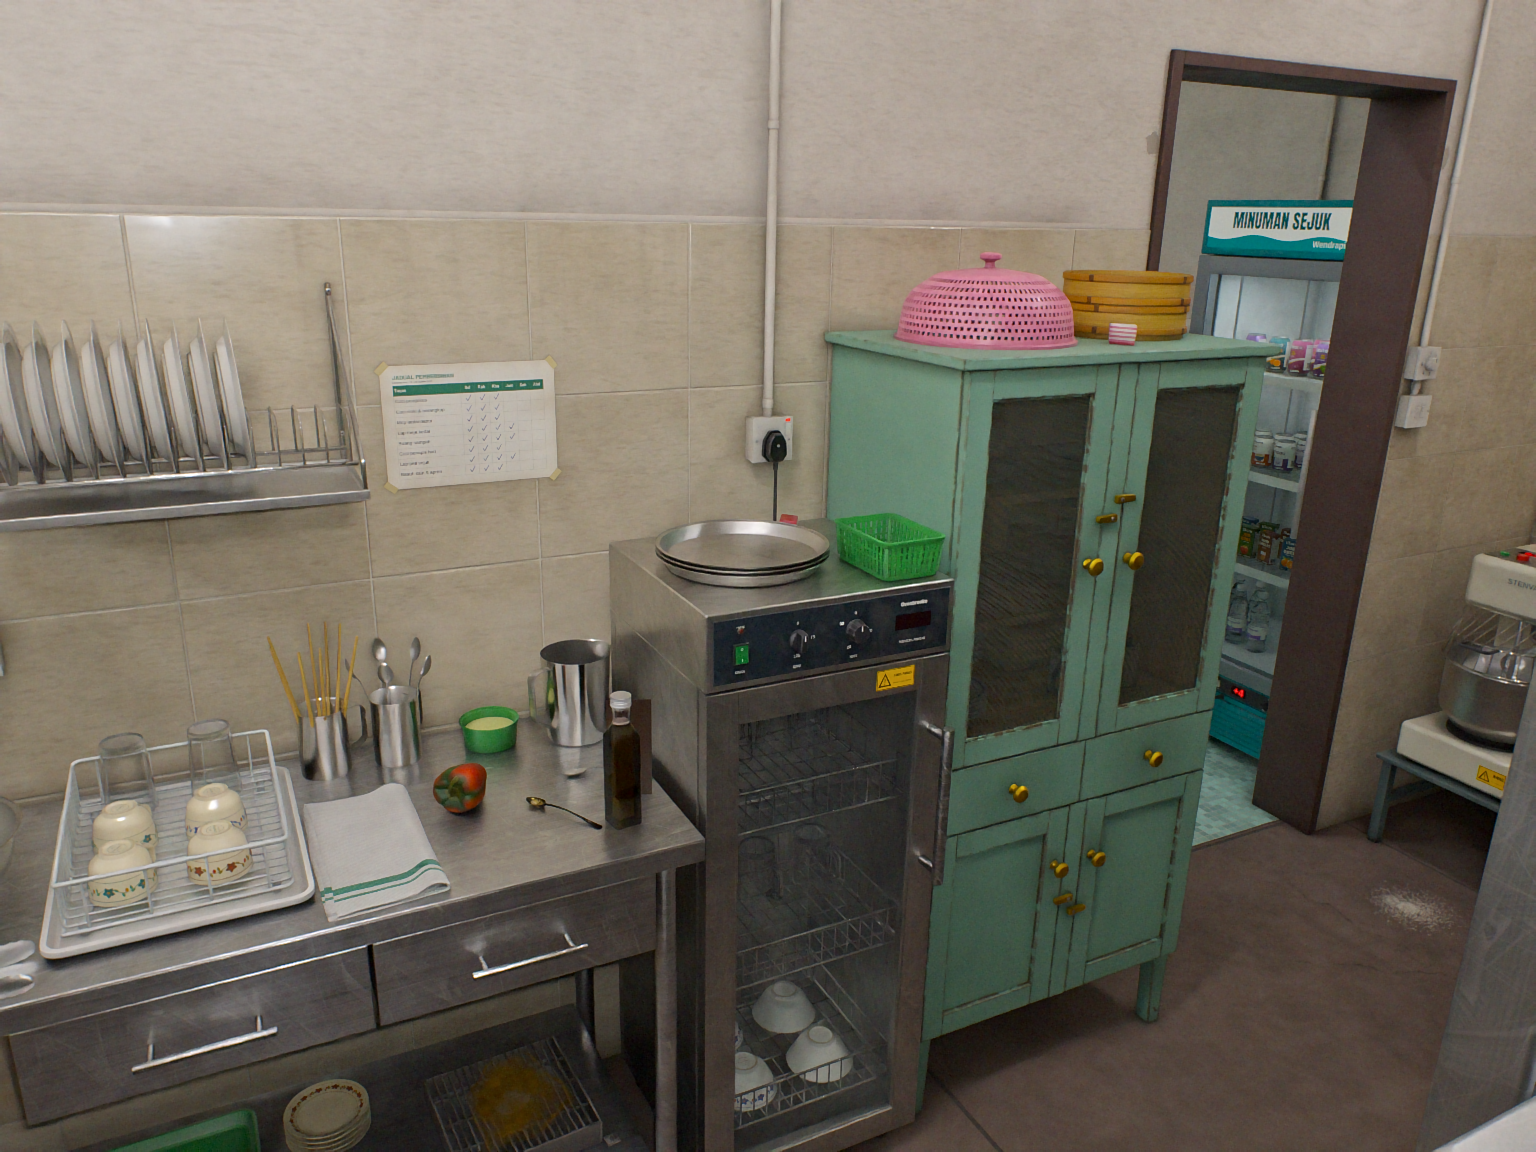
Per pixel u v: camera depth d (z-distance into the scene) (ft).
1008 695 6.957
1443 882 10.619
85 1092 4.738
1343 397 10.453
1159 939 8.316
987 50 7.307
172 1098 6.800
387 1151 6.523
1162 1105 7.868
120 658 5.983
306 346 5.963
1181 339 7.273
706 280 6.865
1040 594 6.840
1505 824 2.067
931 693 6.416
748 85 6.660
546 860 5.568
